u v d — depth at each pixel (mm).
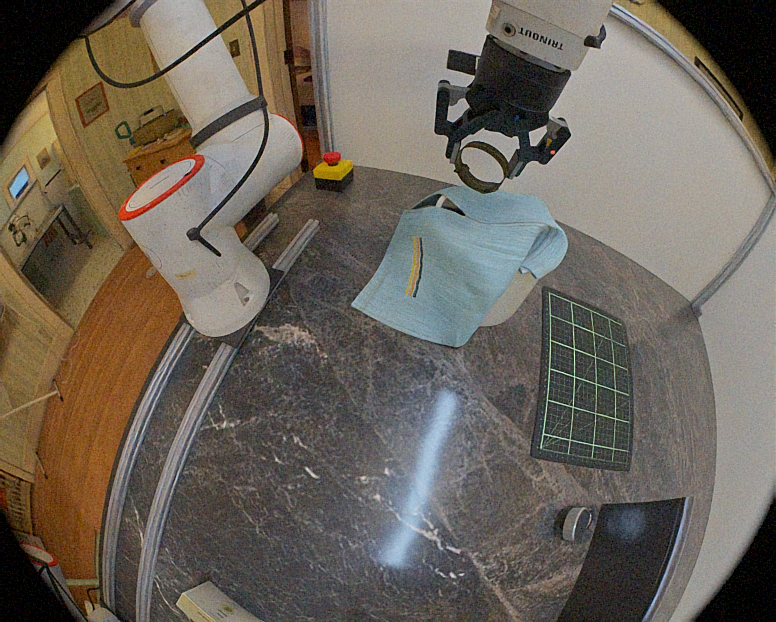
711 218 235
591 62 188
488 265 254
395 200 527
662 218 353
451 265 290
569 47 67
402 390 329
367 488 269
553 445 286
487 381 336
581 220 499
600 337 370
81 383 946
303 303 391
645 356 354
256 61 181
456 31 254
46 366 806
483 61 123
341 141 558
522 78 113
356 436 299
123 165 1155
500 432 302
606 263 474
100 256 1577
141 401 298
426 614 182
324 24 274
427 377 338
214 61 149
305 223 486
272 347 353
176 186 169
